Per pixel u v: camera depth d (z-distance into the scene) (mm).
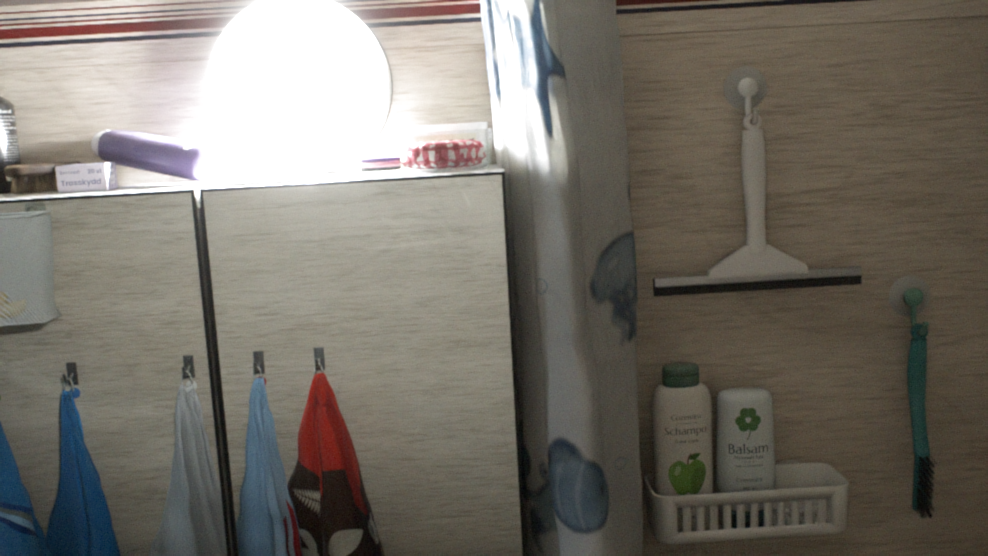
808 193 1222
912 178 1223
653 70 1196
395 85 1191
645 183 1215
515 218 1051
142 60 1178
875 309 1246
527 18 964
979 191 1227
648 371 1250
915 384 1232
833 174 1220
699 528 1179
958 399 1265
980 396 1265
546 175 991
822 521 1182
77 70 1179
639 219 1222
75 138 1190
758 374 1254
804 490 1175
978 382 1263
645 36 1190
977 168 1223
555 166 982
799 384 1257
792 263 1190
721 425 1195
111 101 1185
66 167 1038
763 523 1208
